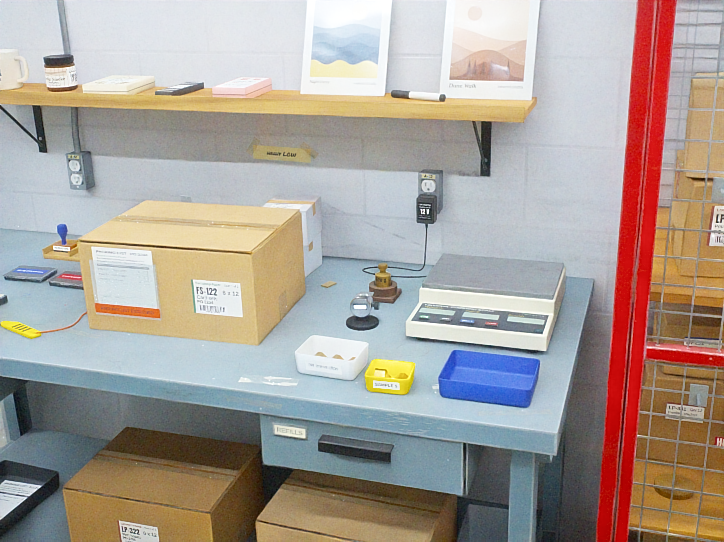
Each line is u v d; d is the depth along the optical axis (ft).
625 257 5.080
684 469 6.330
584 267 7.247
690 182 5.340
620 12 6.520
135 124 8.083
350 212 7.721
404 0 6.970
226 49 7.566
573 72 6.763
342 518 6.842
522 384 5.596
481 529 7.395
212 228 6.489
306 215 7.182
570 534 8.127
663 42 4.641
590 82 6.749
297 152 7.676
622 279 5.128
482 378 5.685
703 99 5.126
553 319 6.202
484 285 6.408
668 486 6.087
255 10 7.371
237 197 8.013
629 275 5.108
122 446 7.894
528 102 6.582
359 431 5.513
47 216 8.733
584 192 7.042
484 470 8.179
